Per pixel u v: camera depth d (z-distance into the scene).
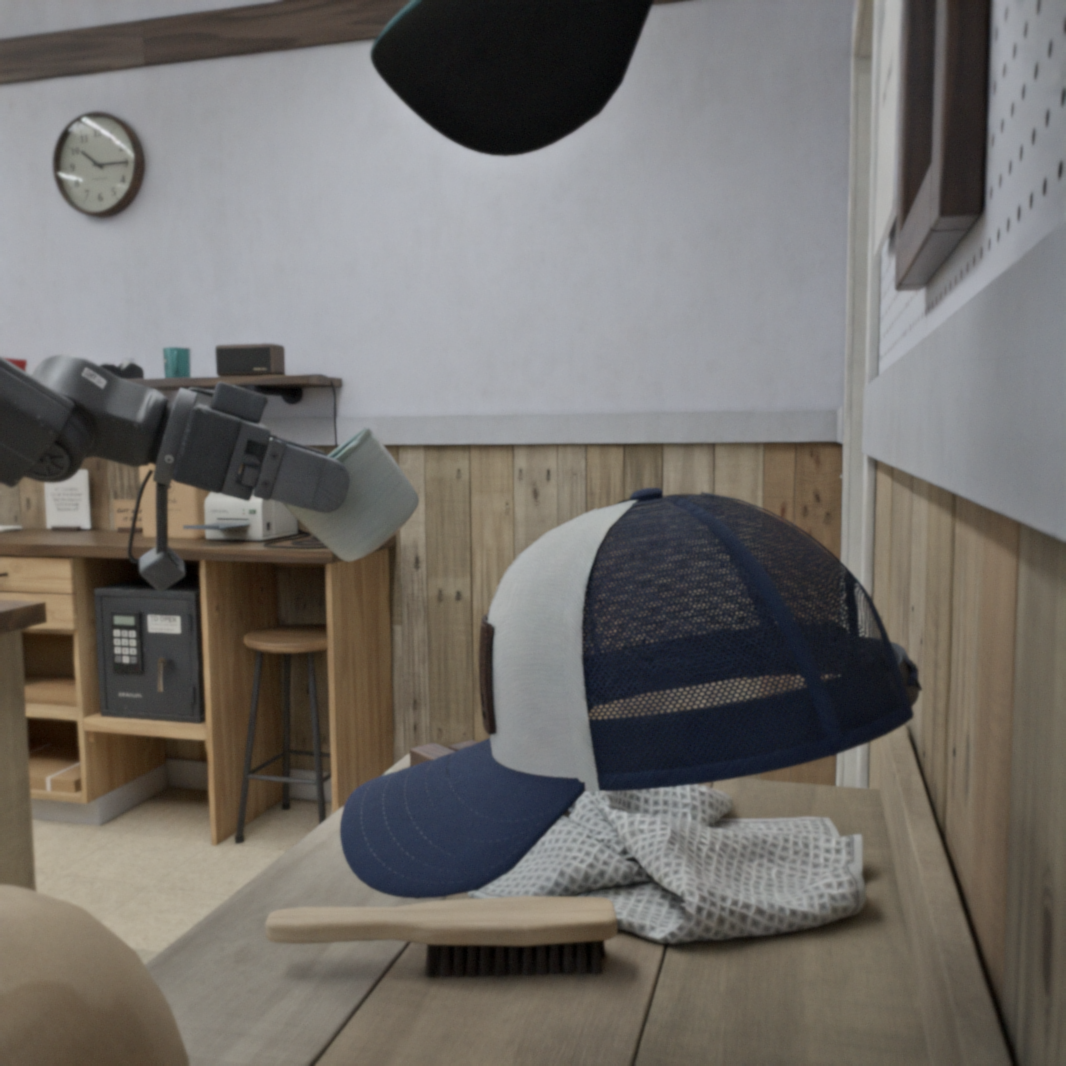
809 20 2.770
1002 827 0.460
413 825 0.455
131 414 0.698
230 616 3.090
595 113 0.489
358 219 3.172
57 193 3.450
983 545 0.528
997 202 0.493
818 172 2.801
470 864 0.427
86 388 0.688
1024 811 0.416
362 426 3.215
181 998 0.580
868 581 1.395
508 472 3.123
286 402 3.290
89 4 3.348
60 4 3.377
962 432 0.461
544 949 0.602
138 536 3.279
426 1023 0.554
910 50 0.765
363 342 3.207
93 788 3.176
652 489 0.475
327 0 3.106
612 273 2.978
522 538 3.132
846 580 0.490
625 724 0.411
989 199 0.516
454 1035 0.543
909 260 0.691
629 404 3.003
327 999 0.578
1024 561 0.425
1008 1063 0.401
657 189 2.921
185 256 3.344
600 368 3.015
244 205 3.270
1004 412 0.361
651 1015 0.559
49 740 3.648
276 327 3.282
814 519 2.895
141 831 3.158
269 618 3.314
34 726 3.659
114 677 3.116
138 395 0.716
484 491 3.150
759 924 0.639
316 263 3.224
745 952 0.626
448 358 3.138
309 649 2.964
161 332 3.396
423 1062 0.520
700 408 2.949
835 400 2.848
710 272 2.904
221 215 3.295
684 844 0.705
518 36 0.447
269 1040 0.539
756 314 2.882
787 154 2.818
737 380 2.913
